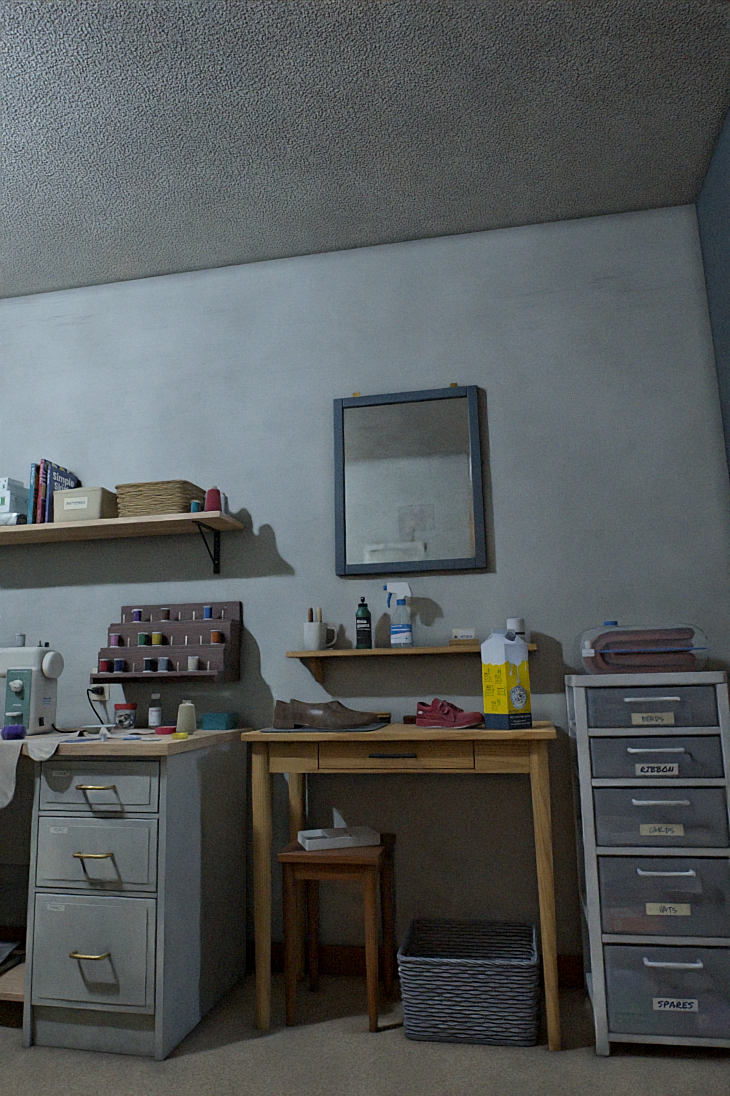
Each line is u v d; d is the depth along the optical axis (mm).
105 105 1984
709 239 2330
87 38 1770
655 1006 1716
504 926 2128
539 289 2525
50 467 2592
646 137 2153
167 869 1846
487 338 2532
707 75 1925
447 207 2468
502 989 1811
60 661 2313
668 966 1695
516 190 2386
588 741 1854
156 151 2167
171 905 1854
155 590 2615
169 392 2745
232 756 2299
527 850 2221
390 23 1754
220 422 2680
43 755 1909
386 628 2426
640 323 2434
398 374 2574
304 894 2277
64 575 2699
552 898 1819
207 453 2669
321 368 2637
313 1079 1662
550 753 2257
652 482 2337
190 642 2454
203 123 2062
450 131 2118
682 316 2410
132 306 2845
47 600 2695
